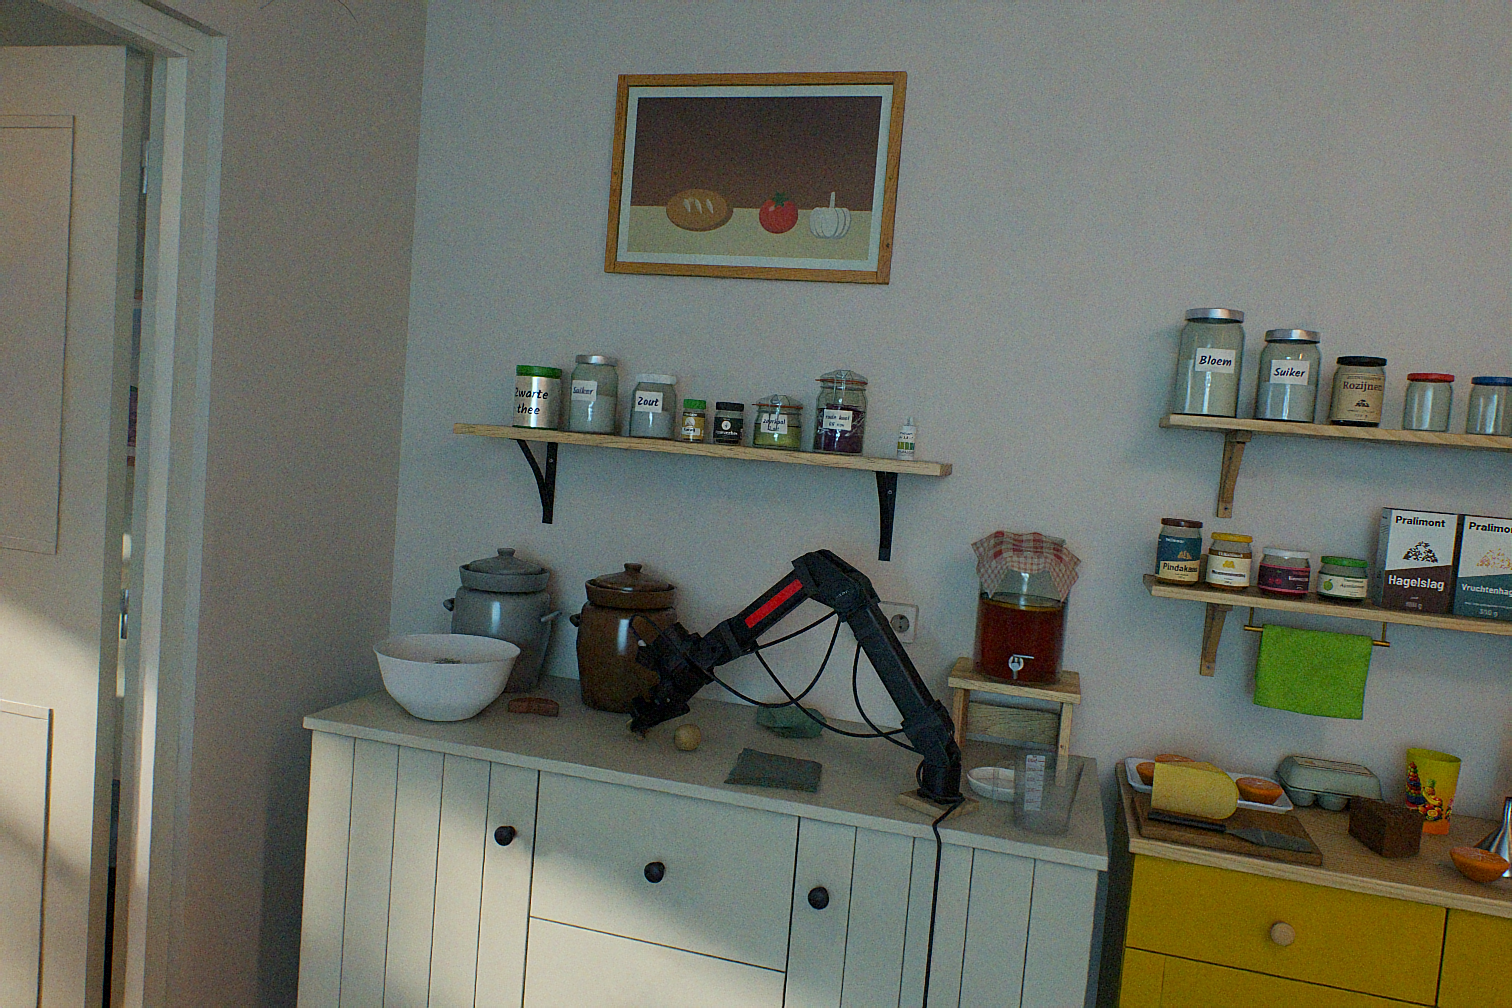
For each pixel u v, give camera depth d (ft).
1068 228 6.941
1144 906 5.605
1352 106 6.472
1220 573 6.263
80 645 6.412
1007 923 5.454
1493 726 6.394
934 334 7.199
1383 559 6.111
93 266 6.279
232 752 6.904
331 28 7.149
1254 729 6.752
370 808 6.457
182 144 6.202
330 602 7.706
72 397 6.358
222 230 6.409
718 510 7.659
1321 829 5.947
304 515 7.351
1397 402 6.466
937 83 7.131
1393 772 6.548
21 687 6.549
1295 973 5.420
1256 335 6.663
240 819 7.033
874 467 6.600
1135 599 6.915
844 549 7.421
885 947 5.630
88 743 6.424
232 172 6.441
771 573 7.570
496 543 8.149
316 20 7.006
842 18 7.286
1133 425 6.879
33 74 6.345
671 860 5.940
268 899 7.370
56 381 6.369
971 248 7.112
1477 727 6.417
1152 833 5.579
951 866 5.520
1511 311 6.288
